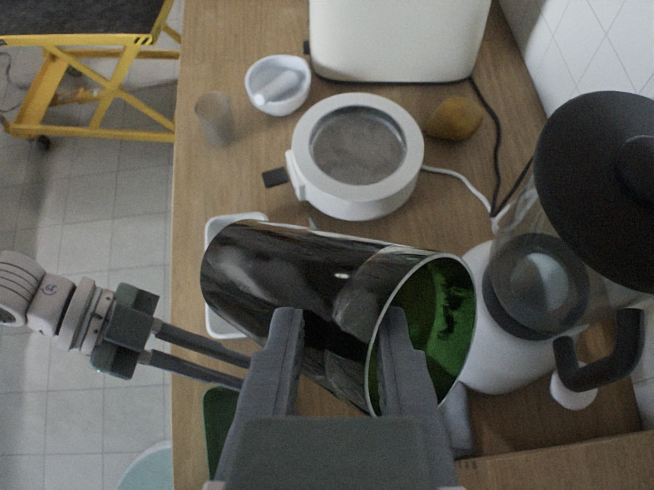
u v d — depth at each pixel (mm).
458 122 689
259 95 684
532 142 733
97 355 417
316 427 80
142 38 1231
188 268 669
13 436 1432
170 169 1804
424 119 755
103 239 1700
